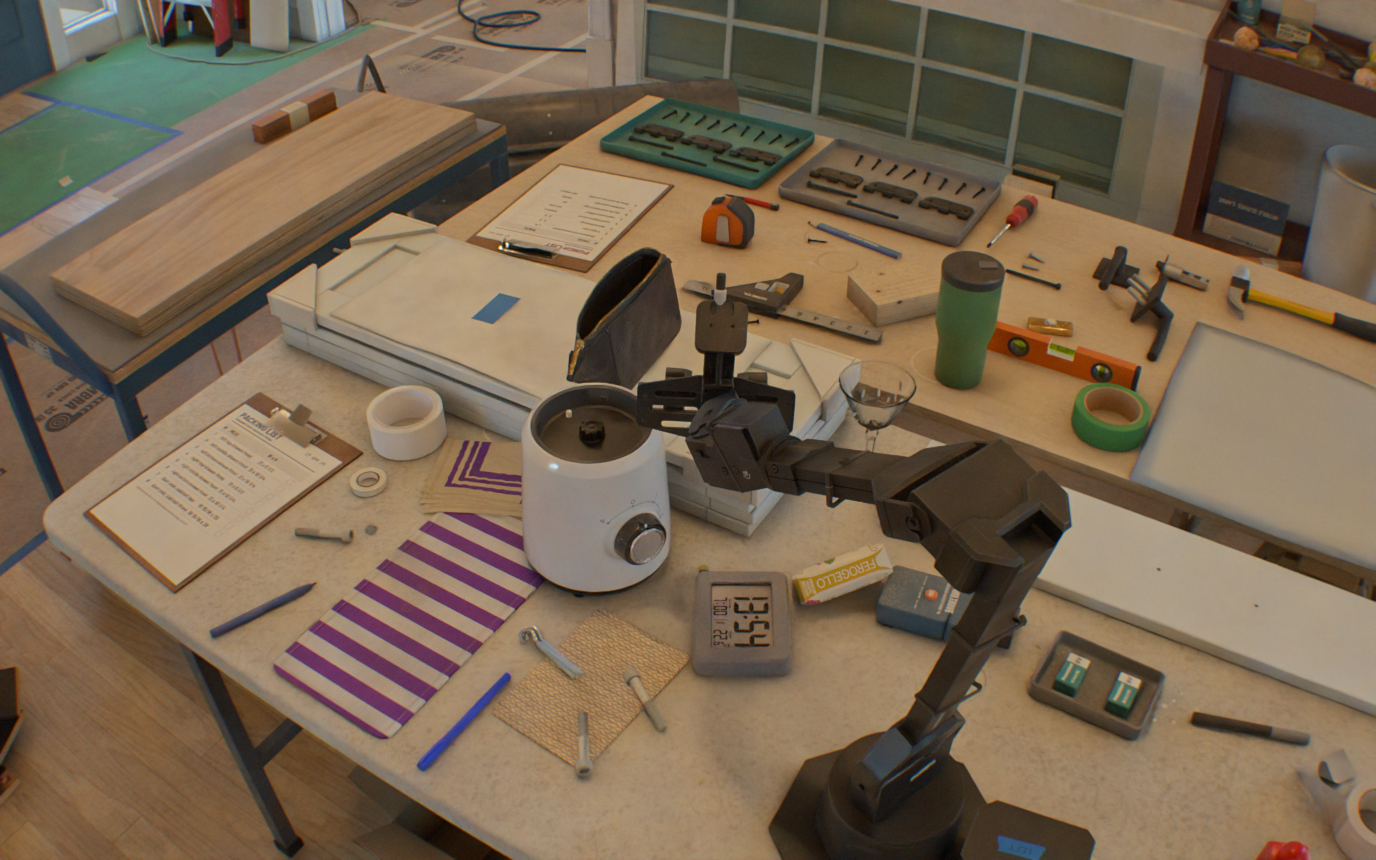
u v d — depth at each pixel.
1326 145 2.943
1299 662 1.148
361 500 1.421
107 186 3.906
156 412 2.821
